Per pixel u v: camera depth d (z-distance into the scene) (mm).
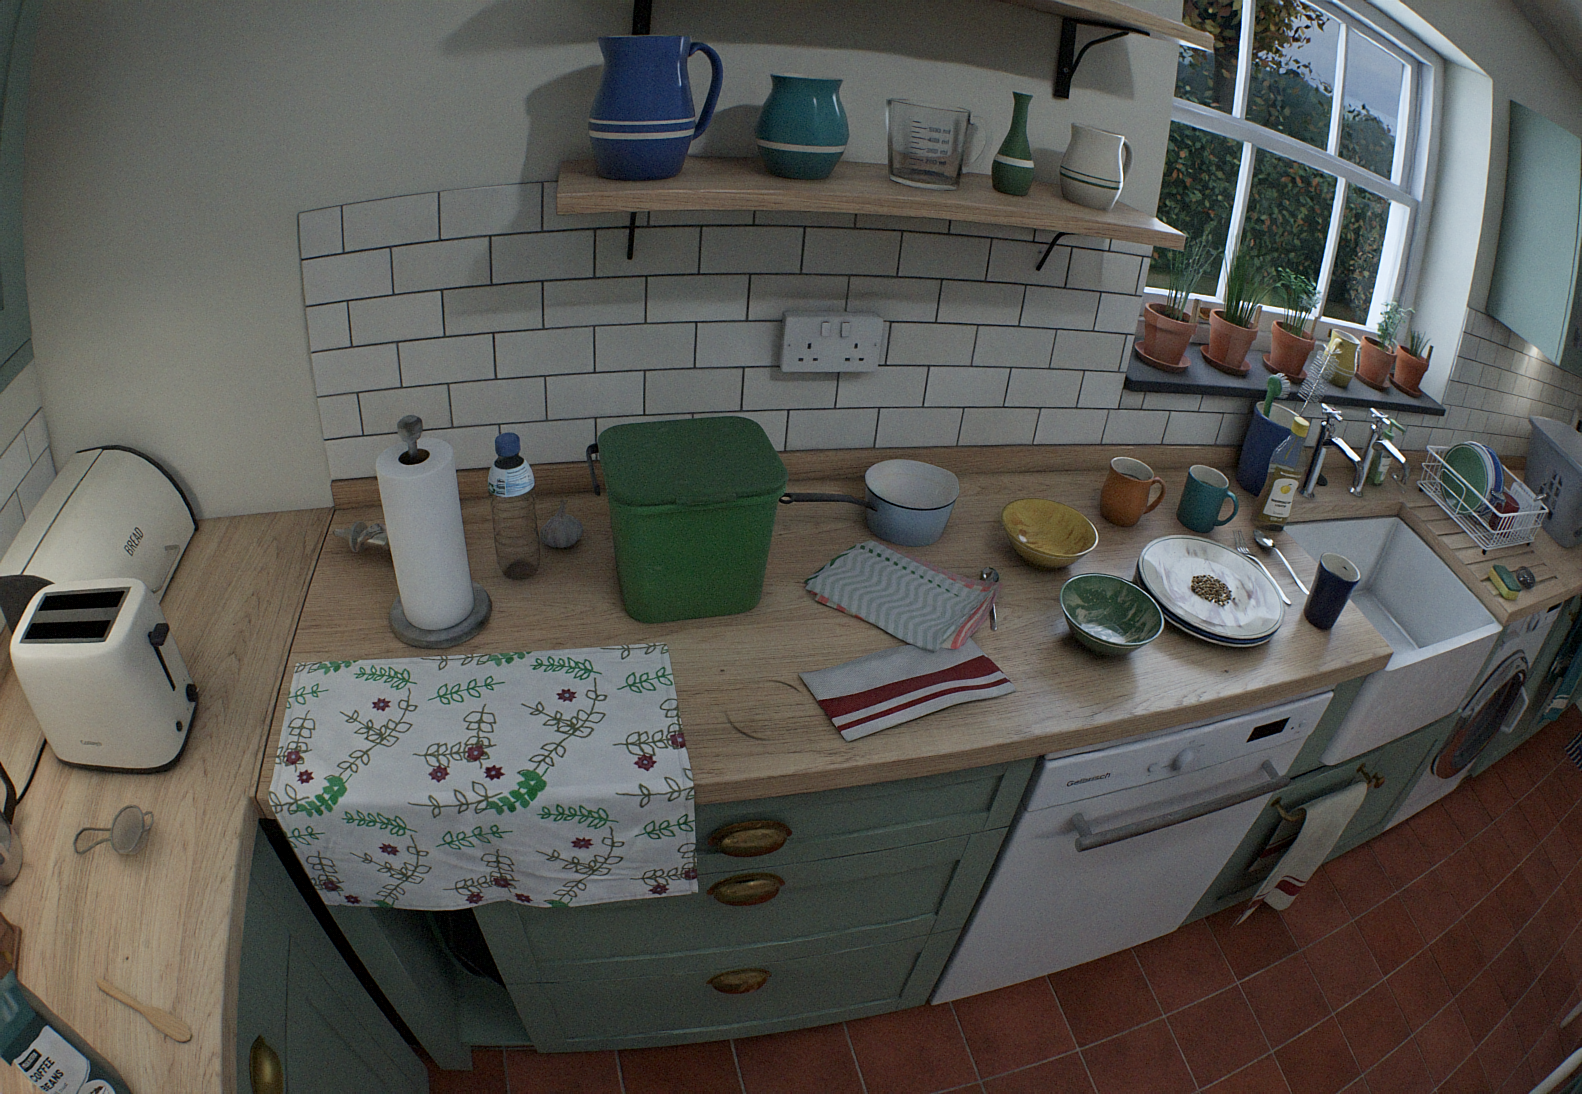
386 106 965
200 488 1202
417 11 893
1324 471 1726
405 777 870
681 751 954
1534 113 1135
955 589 1225
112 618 732
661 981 1213
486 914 1027
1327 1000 1497
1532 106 1231
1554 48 1073
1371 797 1615
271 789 814
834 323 1278
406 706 959
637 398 1314
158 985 560
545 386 1272
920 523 1290
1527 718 1929
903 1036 1525
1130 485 1376
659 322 1257
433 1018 1191
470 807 866
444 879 928
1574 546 1641
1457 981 1424
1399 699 1291
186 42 775
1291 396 1580
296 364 1143
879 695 1039
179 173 900
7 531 872
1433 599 1563
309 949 919
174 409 1110
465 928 1351
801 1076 1438
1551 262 1287
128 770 765
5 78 375
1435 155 1526
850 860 1108
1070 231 1042
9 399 868
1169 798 1226
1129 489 1381
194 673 939
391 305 1129
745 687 1049
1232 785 1271
